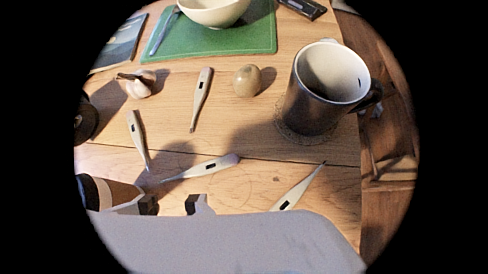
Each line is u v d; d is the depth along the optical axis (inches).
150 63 11.52
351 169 8.14
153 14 13.79
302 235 2.39
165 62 11.41
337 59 6.25
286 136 8.73
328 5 11.91
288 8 11.93
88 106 8.65
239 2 8.70
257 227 2.65
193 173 8.49
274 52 10.40
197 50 11.08
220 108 9.83
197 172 8.47
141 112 10.35
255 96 9.84
